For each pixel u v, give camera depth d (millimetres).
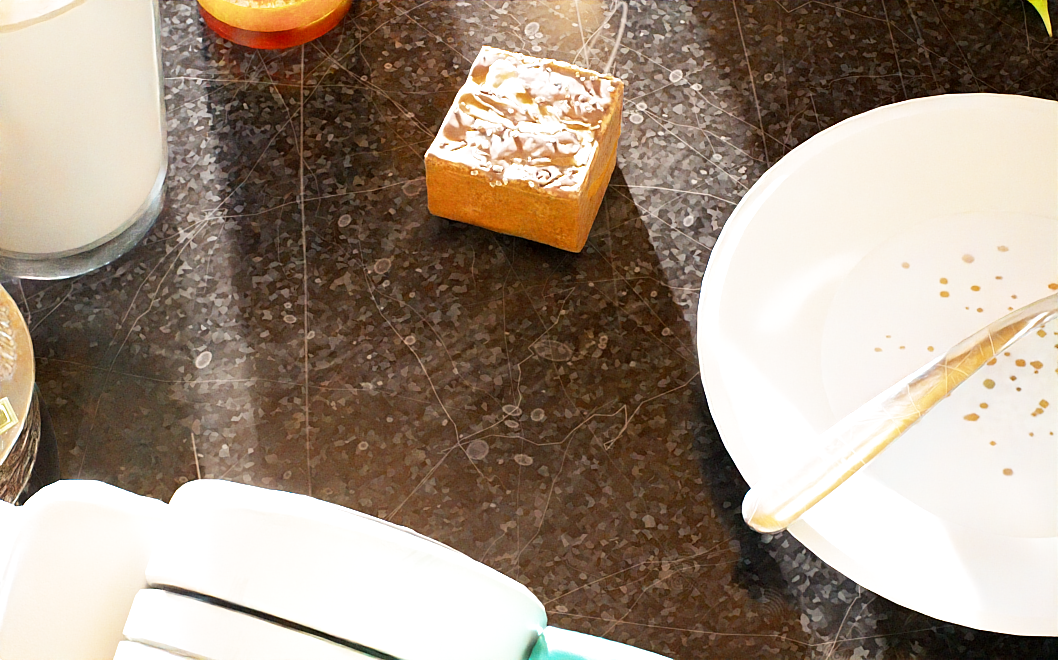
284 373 673
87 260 696
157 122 681
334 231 701
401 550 316
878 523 630
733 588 634
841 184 692
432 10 750
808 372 663
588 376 673
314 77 735
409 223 703
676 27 746
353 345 679
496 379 672
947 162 699
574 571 638
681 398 668
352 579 314
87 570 349
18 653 348
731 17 748
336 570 314
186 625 318
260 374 673
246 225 703
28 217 664
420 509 648
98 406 667
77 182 656
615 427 663
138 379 672
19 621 349
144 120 664
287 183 711
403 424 664
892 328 674
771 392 653
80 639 347
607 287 690
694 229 701
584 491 651
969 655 623
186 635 318
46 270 694
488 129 681
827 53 740
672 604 632
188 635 318
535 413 666
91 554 350
